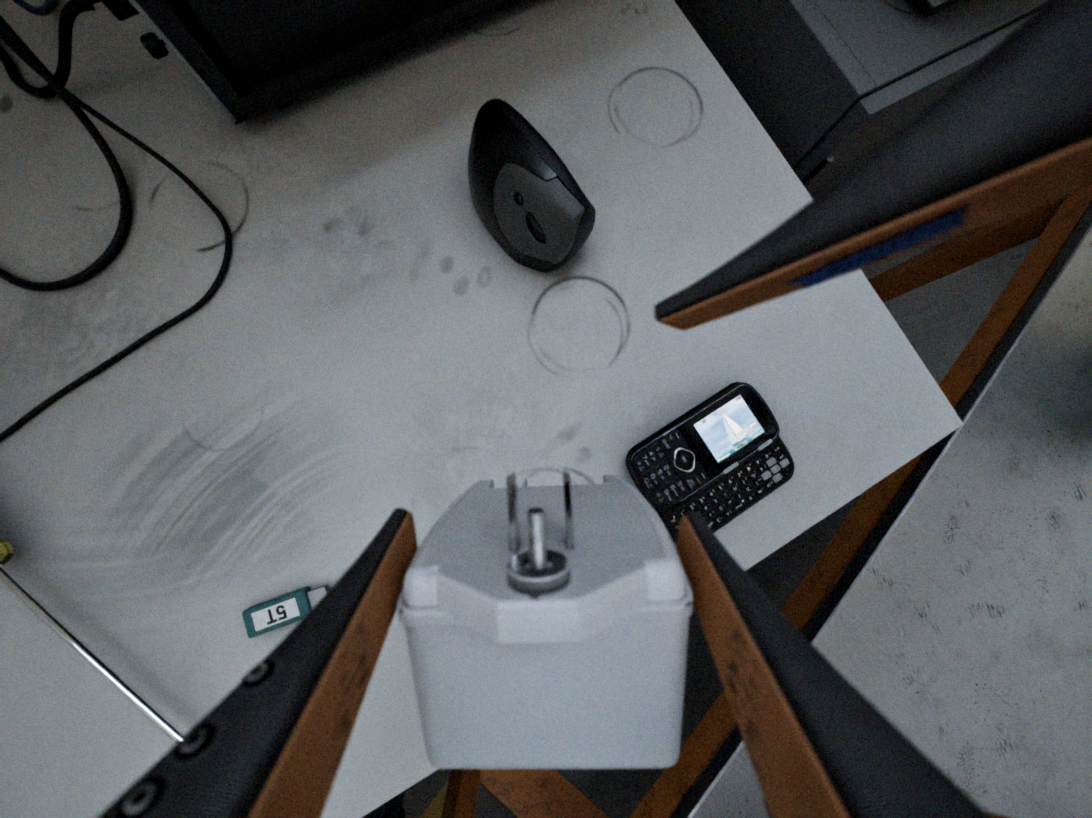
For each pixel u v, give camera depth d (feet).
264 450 0.898
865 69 1.191
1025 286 1.321
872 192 0.180
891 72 1.192
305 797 0.165
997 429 1.146
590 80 1.062
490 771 2.361
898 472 1.219
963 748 1.026
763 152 1.059
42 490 0.864
